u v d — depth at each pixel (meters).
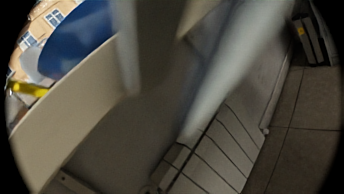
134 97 0.534
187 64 0.663
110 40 0.077
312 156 0.669
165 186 0.462
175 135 0.619
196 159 0.520
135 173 0.526
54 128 0.062
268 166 0.805
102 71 0.074
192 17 0.106
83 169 0.439
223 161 0.586
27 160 0.055
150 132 0.562
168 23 0.051
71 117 0.066
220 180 0.575
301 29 0.916
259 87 0.970
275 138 0.896
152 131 0.566
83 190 0.409
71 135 0.066
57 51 0.185
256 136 0.715
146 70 0.060
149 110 0.562
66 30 0.173
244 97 0.875
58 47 0.182
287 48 1.281
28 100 0.351
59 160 0.063
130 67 0.053
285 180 0.689
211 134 0.561
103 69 0.074
